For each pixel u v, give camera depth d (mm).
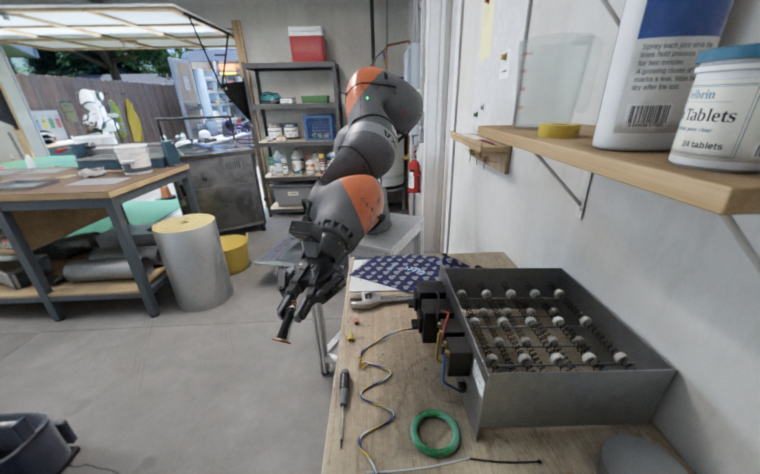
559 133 456
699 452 456
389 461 482
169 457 1351
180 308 2321
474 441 507
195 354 1903
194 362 1844
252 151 3314
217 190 3273
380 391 598
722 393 422
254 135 3734
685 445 477
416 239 1588
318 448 1374
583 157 348
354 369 648
